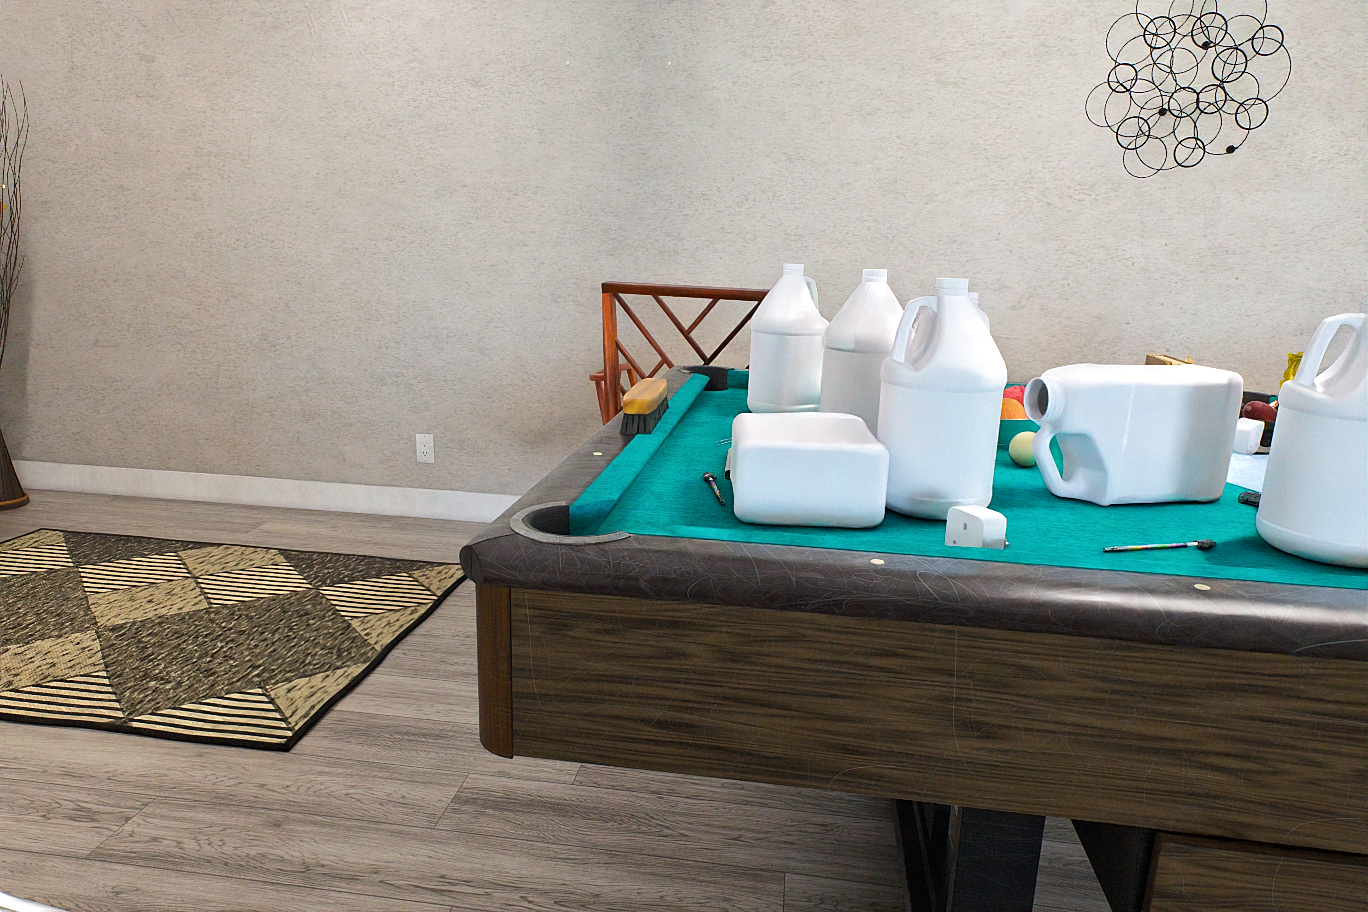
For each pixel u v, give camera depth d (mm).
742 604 829
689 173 3039
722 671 861
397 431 3425
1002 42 2807
